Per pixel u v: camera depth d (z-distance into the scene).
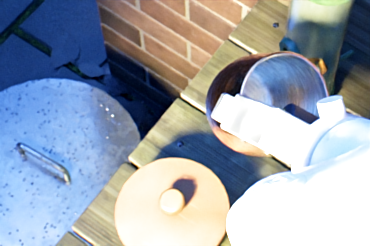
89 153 1.477
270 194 0.537
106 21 1.785
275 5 1.166
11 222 1.411
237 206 0.548
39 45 2.038
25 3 2.085
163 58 1.754
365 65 1.131
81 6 2.093
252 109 0.711
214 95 0.825
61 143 1.482
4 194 1.432
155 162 0.958
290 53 0.815
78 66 2.009
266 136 0.670
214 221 0.928
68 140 1.486
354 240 0.537
